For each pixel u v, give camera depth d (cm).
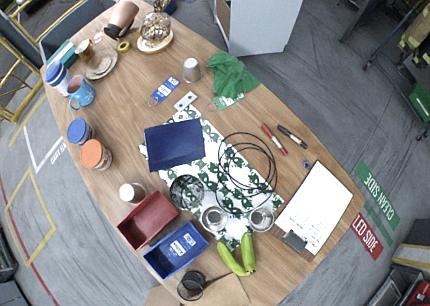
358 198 68.2
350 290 130.1
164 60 82.9
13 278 127.0
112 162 72.9
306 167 70.0
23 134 170.9
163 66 82.1
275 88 174.4
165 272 62.2
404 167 155.4
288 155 72.7
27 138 169.3
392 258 131.2
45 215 149.5
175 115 76.6
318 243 64.6
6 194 153.3
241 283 62.6
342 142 162.6
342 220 66.6
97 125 76.6
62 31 130.1
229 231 67.0
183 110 77.0
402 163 156.5
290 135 72.6
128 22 80.0
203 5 204.0
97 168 67.2
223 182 70.8
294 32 192.4
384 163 157.2
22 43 119.2
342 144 162.1
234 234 66.8
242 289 61.6
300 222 66.7
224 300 60.6
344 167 157.4
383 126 166.2
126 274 139.6
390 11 229.2
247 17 132.4
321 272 137.3
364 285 129.8
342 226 66.0
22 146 167.2
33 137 169.2
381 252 136.6
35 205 151.5
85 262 140.5
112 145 74.5
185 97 77.6
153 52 83.0
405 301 80.8
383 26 210.4
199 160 72.6
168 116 76.6
